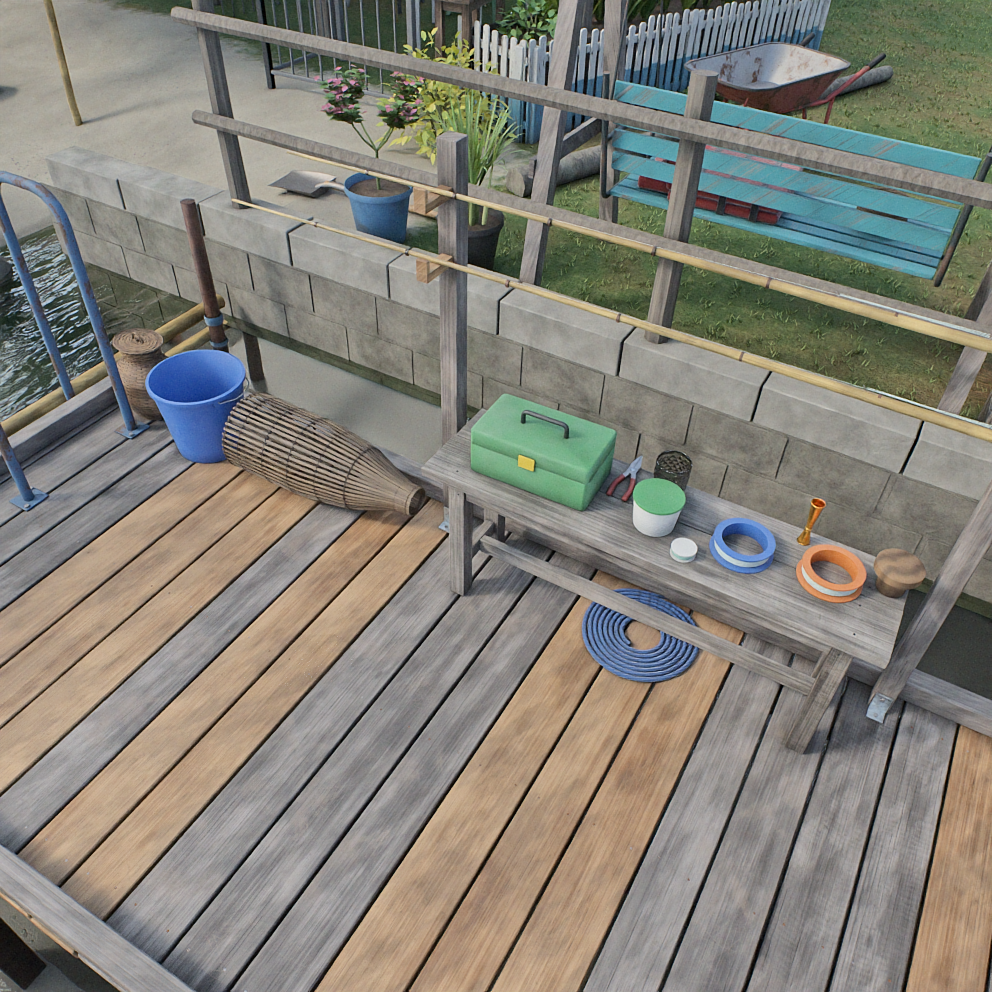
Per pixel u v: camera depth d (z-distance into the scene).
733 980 1.624
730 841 1.829
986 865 1.806
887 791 1.927
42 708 2.006
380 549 2.438
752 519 1.934
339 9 5.558
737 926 1.698
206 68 3.268
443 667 2.138
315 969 1.613
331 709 2.037
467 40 4.690
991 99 5.717
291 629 2.207
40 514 2.481
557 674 2.135
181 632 2.187
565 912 1.708
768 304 3.534
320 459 2.395
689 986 1.613
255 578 2.332
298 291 3.691
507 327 3.234
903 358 3.268
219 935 1.651
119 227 4.065
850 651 1.686
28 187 2.256
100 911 1.674
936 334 1.426
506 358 3.317
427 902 1.713
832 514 2.981
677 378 2.980
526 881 1.751
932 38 6.842
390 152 4.599
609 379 3.130
